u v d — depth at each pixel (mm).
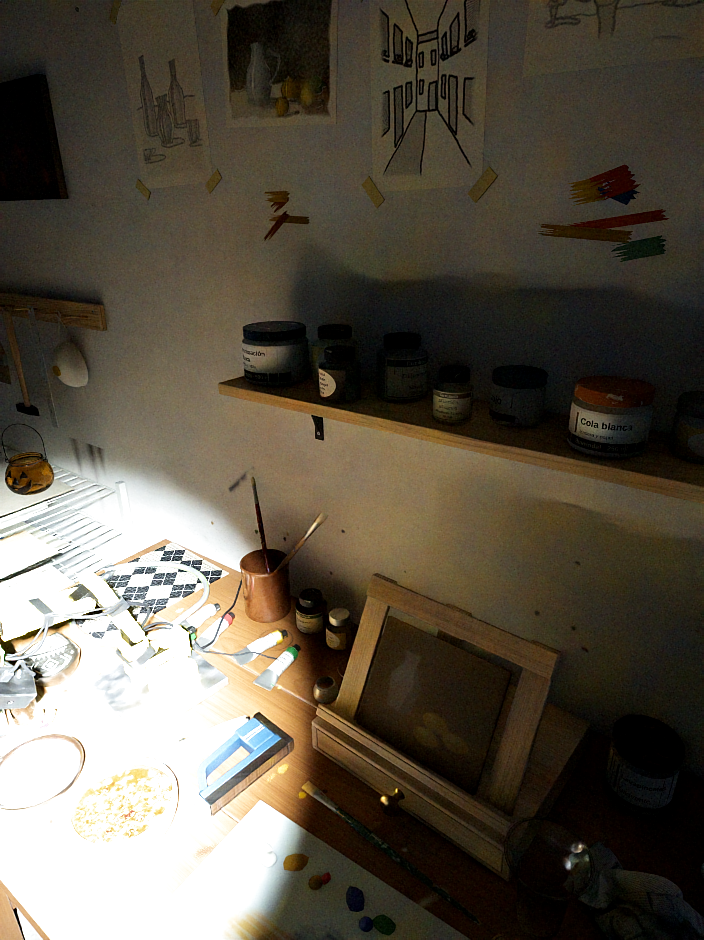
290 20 924
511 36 755
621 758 848
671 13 655
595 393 696
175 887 782
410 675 891
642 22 673
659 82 682
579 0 700
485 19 765
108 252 1374
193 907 754
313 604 1217
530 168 791
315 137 964
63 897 773
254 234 1103
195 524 1519
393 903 755
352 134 925
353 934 723
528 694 800
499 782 803
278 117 992
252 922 737
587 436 716
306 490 1239
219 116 1064
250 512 1372
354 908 749
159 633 1233
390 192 918
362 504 1159
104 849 769
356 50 878
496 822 768
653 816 851
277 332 991
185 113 1106
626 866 799
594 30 701
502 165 810
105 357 1518
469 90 803
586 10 699
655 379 783
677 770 830
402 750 879
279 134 1002
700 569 826
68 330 1580
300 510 1270
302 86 948
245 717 1012
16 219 1557
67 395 1691
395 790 872
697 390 758
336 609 1198
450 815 814
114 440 1620
